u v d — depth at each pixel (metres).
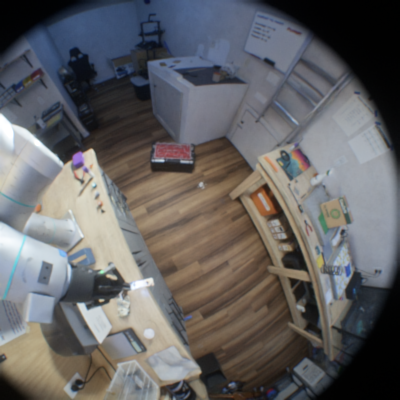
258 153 1.408
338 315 0.465
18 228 0.137
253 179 1.053
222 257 1.402
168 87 1.053
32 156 0.116
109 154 1.726
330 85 0.308
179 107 1.133
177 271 1.373
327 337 0.457
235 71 0.841
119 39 1.510
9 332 0.179
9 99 0.551
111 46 1.609
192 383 0.885
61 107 1.092
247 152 1.577
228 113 1.319
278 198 0.835
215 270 1.370
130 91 2.163
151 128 1.835
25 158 0.110
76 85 1.236
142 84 1.656
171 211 1.525
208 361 0.983
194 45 1.014
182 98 1.024
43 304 0.098
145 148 1.736
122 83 2.296
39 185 0.144
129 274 0.532
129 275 0.531
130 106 2.005
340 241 0.634
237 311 1.244
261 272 1.346
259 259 1.384
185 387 0.636
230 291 1.308
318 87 0.397
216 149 1.735
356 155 0.393
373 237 0.379
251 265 1.371
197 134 1.527
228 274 1.356
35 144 0.114
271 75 0.659
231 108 1.243
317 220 0.637
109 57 1.866
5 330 0.170
